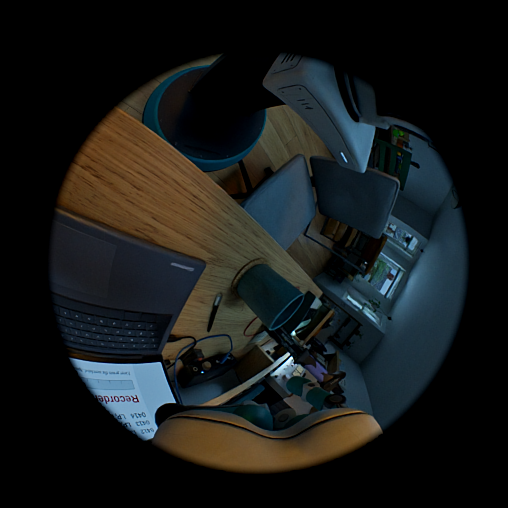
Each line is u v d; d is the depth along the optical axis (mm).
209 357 379
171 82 154
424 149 876
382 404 660
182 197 123
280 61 52
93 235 66
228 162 567
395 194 364
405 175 622
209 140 433
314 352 1672
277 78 72
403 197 2593
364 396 1015
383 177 354
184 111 288
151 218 112
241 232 202
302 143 1007
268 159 932
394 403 503
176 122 304
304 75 55
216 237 179
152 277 130
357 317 2707
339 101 90
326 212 818
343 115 110
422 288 1590
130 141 57
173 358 258
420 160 1208
